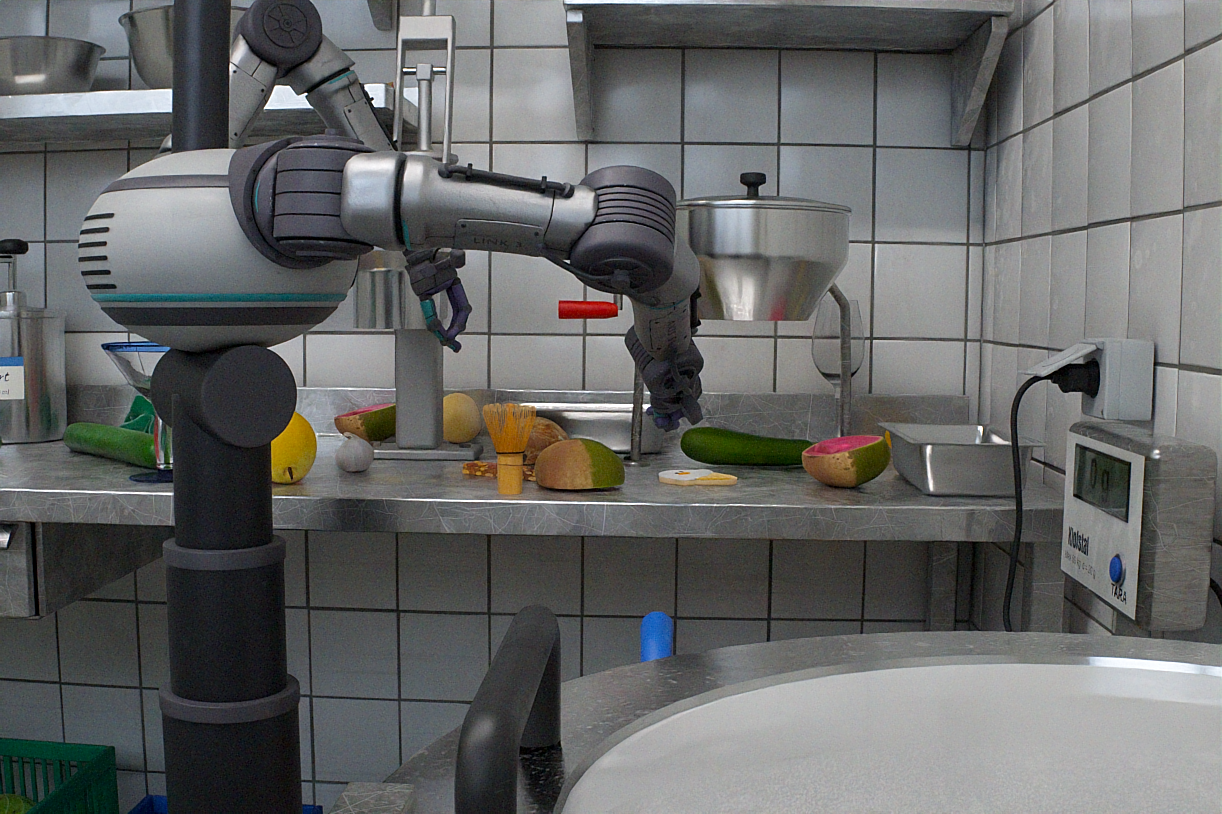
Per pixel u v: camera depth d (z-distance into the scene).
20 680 2.199
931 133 2.040
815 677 0.487
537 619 0.377
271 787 1.188
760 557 2.116
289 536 2.149
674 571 2.125
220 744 1.162
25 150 2.110
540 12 2.051
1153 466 1.056
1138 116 1.341
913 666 0.500
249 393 1.141
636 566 2.127
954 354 2.071
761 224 1.525
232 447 1.161
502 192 1.030
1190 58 1.191
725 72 2.047
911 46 1.997
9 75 1.852
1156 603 1.064
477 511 1.465
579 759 0.387
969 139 1.994
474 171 1.024
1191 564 1.059
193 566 1.155
